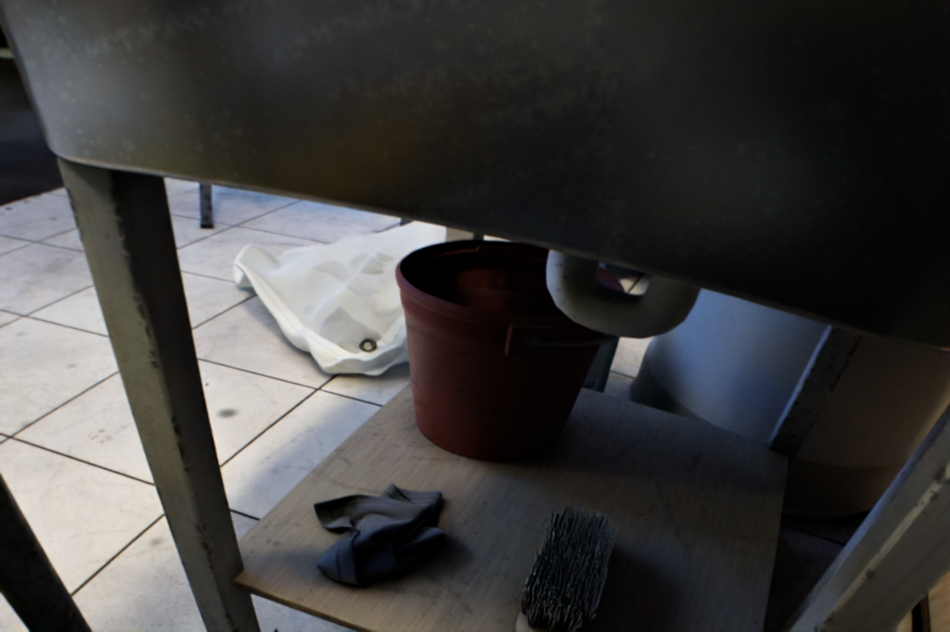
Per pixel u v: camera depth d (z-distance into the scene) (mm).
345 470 690
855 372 795
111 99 243
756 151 194
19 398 982
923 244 199
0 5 226
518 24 185
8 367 1040
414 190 241
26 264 1332
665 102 191
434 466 712
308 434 997
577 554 587
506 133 214
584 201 225
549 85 197
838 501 966
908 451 941
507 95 203
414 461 714
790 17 163
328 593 574
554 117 205
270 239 1550
